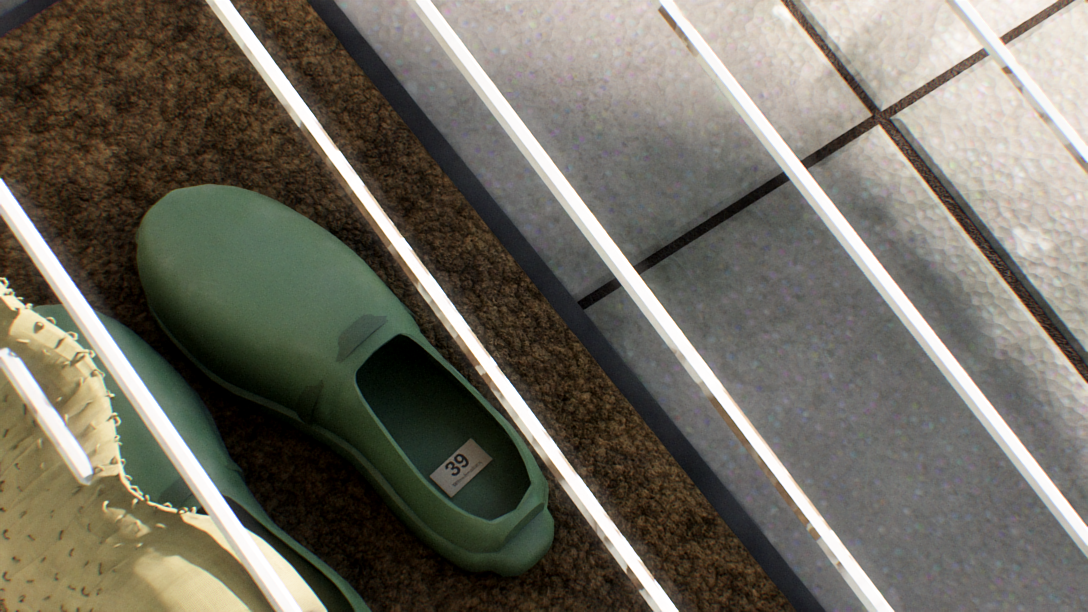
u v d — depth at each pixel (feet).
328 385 4.891
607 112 5.410
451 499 4.939
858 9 5.523
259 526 4.928
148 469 4.780
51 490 2.108
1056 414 5.260
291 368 4.910
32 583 2.123
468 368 5.154
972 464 5.215
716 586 5.044
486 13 5.464
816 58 5.480
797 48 5.485
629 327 5.261
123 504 2.064
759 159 5.398
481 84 2.171
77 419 2.123
